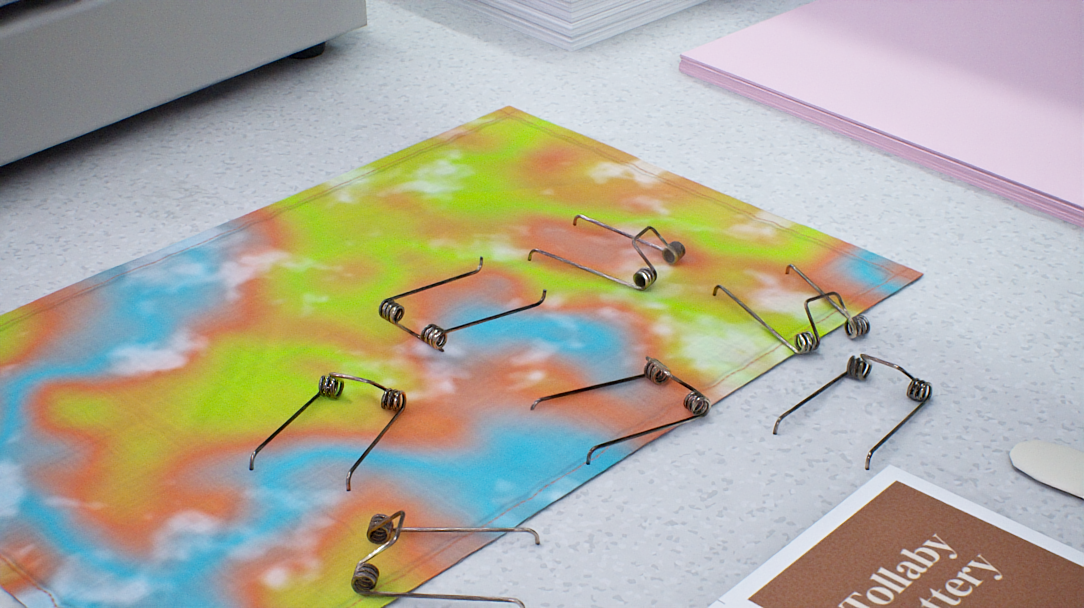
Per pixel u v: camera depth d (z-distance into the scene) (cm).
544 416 63.9
